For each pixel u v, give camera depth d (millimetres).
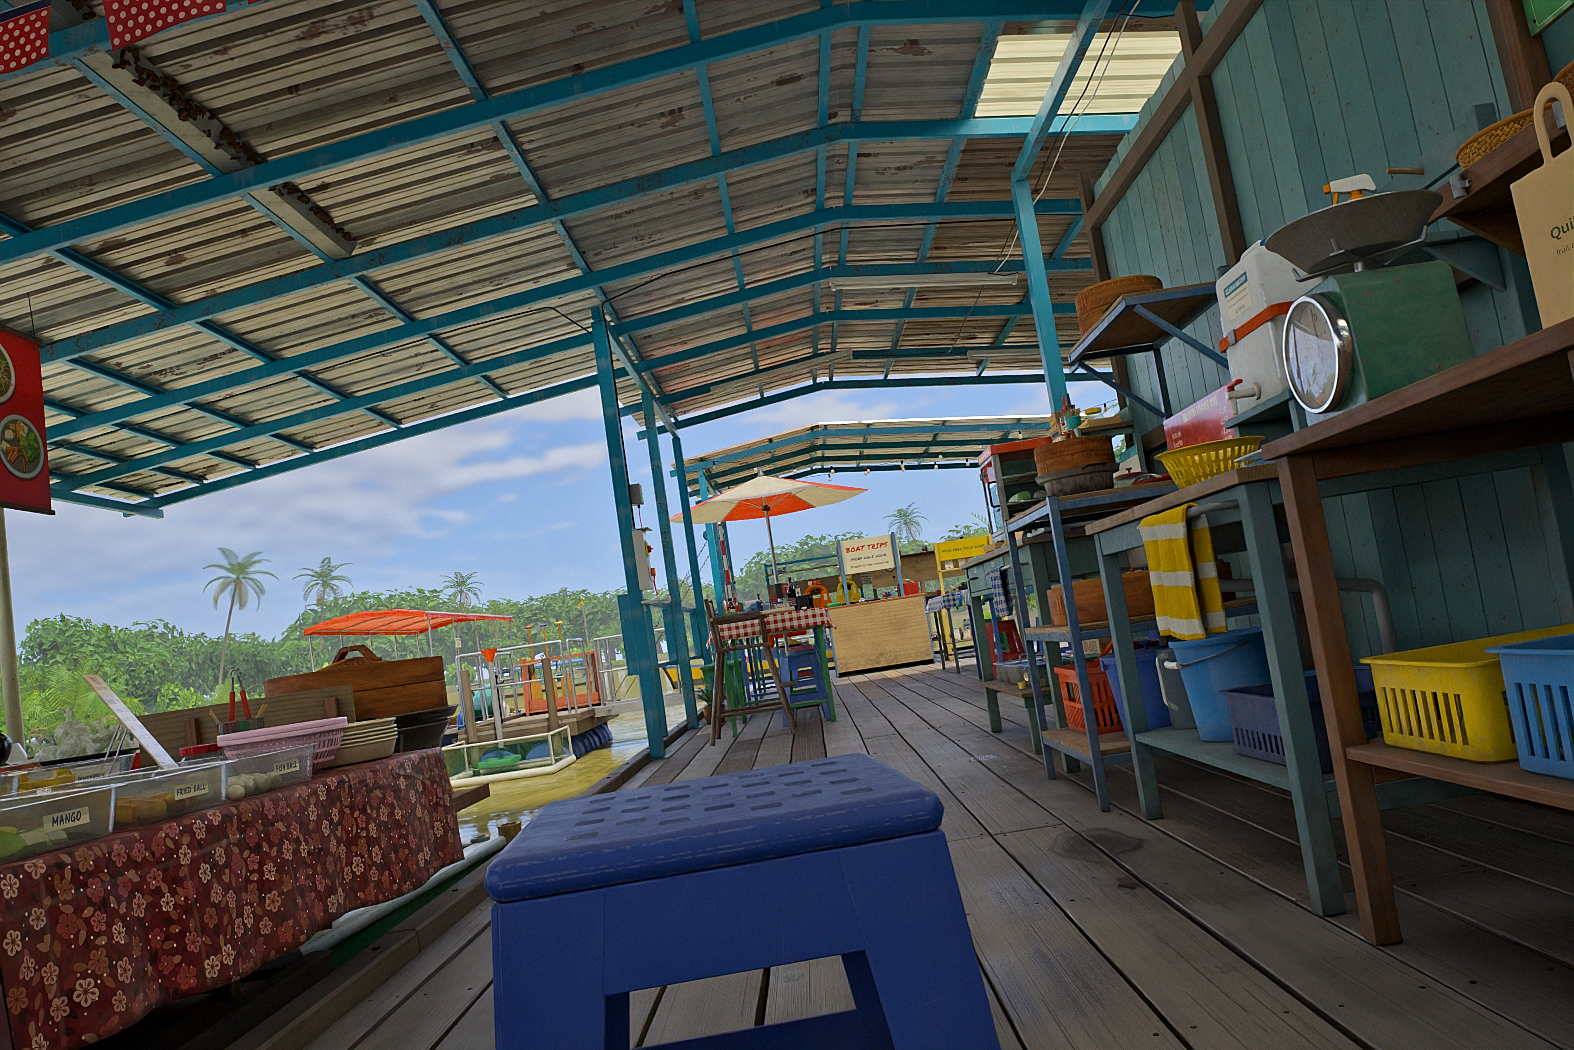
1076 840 2752
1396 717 1615
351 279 5629
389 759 2548
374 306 6196
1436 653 1683
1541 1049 1248
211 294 5459
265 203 4633
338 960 2731
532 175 5083
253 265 5321
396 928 2649
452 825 2706
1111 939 1931
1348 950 1680
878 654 13483
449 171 4952
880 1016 1046
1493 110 1974
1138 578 3180
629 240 6285
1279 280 2622
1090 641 4858
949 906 749
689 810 836
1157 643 3935
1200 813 2828
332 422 8103
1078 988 1716
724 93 4905
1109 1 4085
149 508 8402
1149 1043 1466
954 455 15660
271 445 8233
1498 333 2283
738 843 743
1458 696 1676
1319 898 1859
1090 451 3998
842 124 5393
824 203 6521
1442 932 1692
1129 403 4467
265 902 1890
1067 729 3655
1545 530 1942
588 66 4396
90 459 7386
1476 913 1745
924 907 748
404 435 8538
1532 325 1935
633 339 8171
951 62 4962
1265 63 3101
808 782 893
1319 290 1655
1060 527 3110
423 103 4320
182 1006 2386
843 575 13586
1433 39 2336
